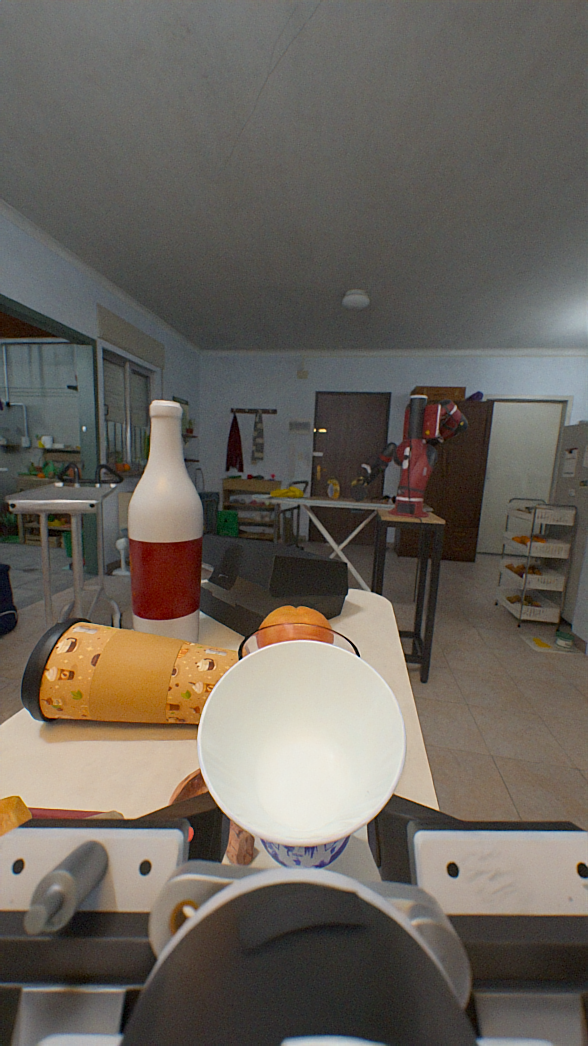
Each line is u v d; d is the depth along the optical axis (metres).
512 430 4.661
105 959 0.070
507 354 4.451
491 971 0.069
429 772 0.269
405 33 1.246
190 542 0.398
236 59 1.351
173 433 0.392
